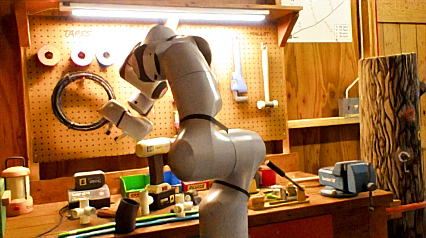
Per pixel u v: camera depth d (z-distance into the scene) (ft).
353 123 7.821
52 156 5.647
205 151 2.724
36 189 5.558
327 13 7.633
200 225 2.962
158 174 4.908
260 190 5.582
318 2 7.565
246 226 2.953
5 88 5.737
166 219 4.248
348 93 7.788
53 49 5.534
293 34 7.374
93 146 5.836
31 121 5.560
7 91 5.745
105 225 4.182
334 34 7.683
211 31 6.488
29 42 5.507
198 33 6.410
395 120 5.414
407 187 5.401
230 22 6.605
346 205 4.802
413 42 8.414
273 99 6.869
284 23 6.688
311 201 4.818
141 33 6.095
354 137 7.825
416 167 5.426
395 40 8.249
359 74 5.914
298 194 4.728
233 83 6.503
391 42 8.212
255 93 6.751
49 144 5.635
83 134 5.791
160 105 6.182
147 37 3.722
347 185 4.841
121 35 5.991
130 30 6.038
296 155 6.994
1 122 5.715
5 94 5.736
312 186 5.665
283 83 6.966
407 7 8.286
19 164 5.788
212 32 6.494
